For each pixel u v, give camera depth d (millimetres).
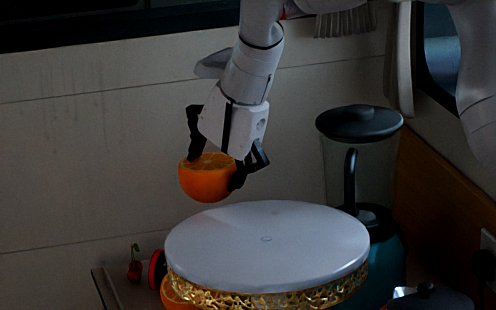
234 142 2143
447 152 2267
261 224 2055
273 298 2018
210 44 2347
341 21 2347
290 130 2444
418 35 2307
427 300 1859
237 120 2119
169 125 2387
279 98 2415
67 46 2290
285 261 1933
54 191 2385
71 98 2327
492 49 1709
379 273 2172
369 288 2178
